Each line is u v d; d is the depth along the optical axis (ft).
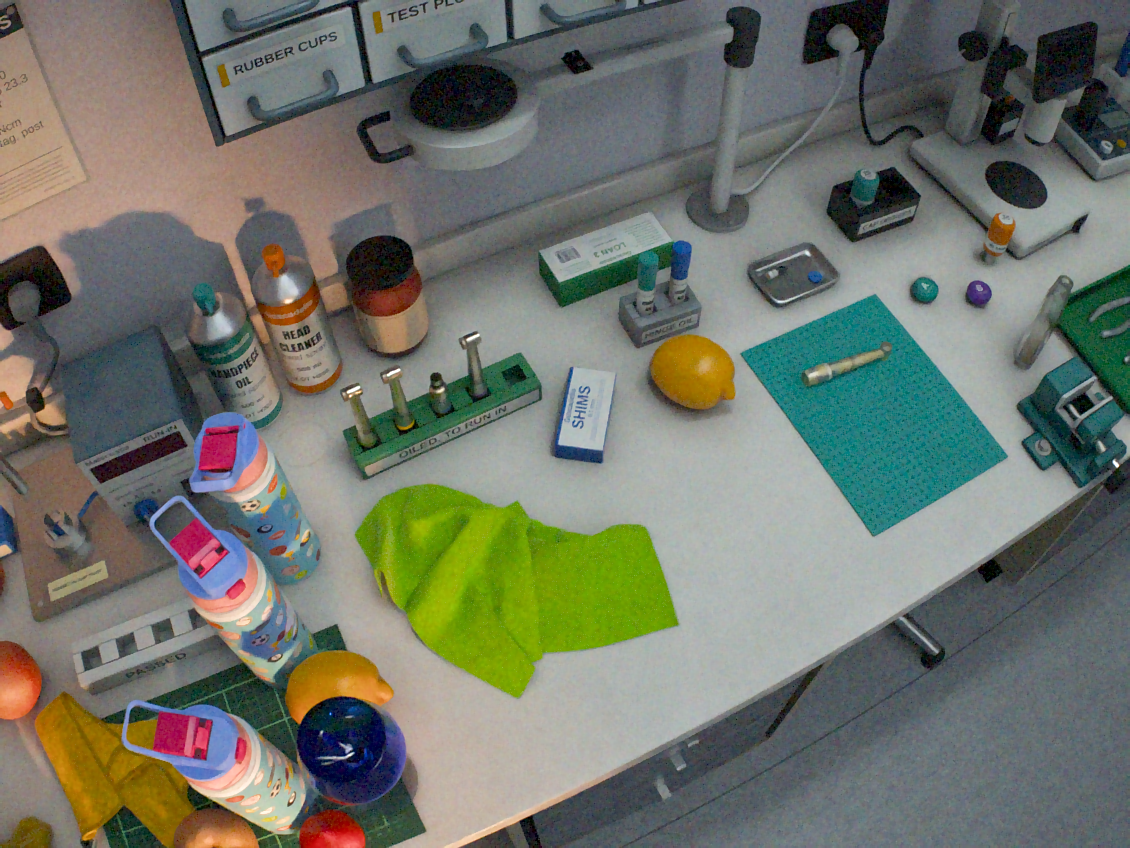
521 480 3.156
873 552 2.977
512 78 2.894
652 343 3.479
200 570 2.238
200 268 3.143
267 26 2.059
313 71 2.222
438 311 3.580
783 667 2.764
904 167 4.048
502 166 3.473
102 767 2.470
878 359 3.416
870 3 3.611
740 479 3.146
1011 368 3.397
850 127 4.167
